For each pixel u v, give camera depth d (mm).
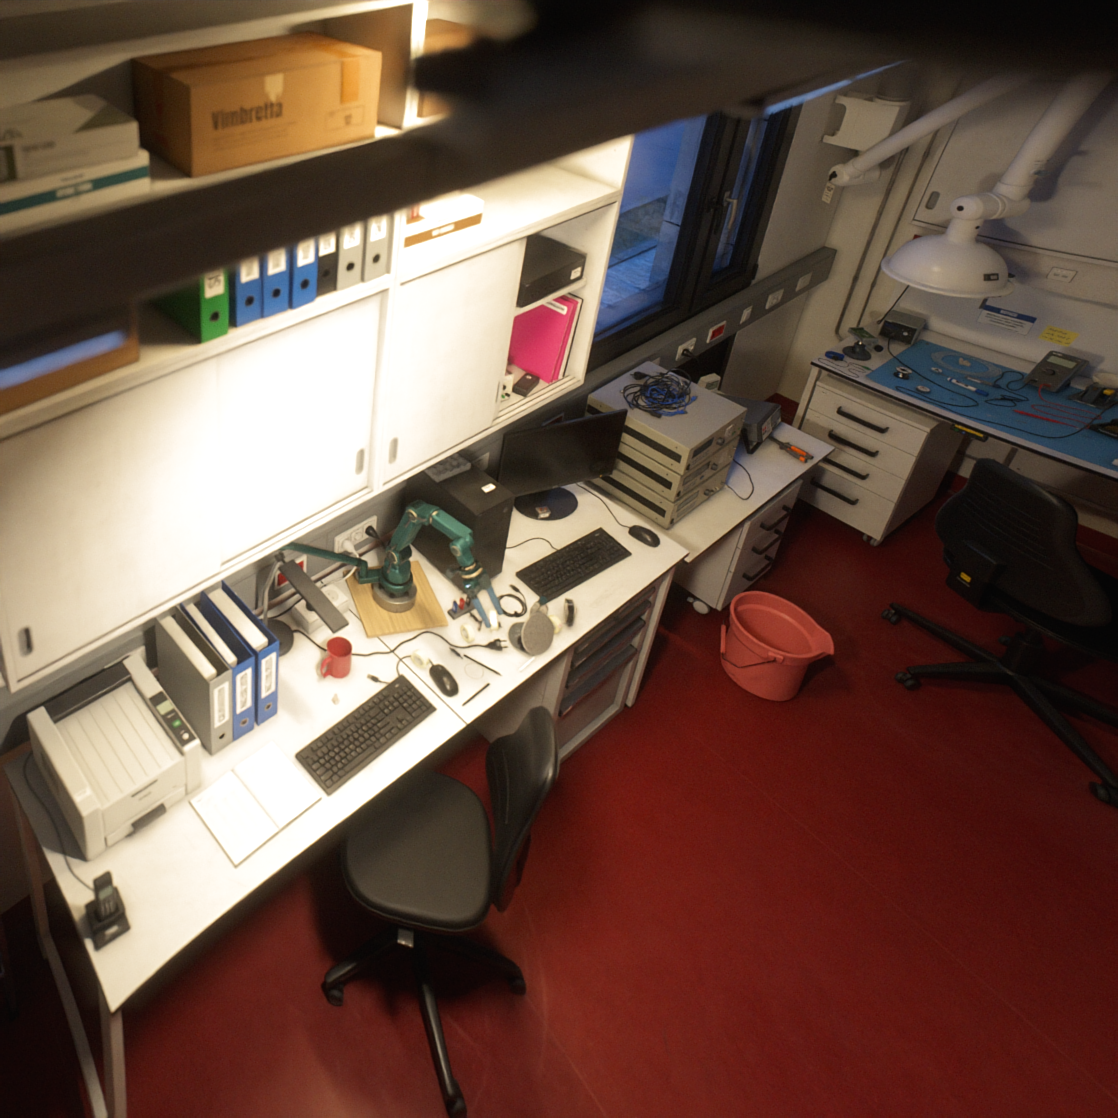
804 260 4831
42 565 1995
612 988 2879
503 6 282
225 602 2683
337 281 2226
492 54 250
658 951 2963
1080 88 180
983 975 3090
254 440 2291
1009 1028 3017
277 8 1866
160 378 1989
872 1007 2965
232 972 2870
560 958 2922
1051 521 3267
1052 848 3410
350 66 1964
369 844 2634
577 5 254
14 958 2918
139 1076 2692
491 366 2785
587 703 3440
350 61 1958
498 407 2946
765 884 3146
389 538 3458
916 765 3545
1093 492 4425
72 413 1880
